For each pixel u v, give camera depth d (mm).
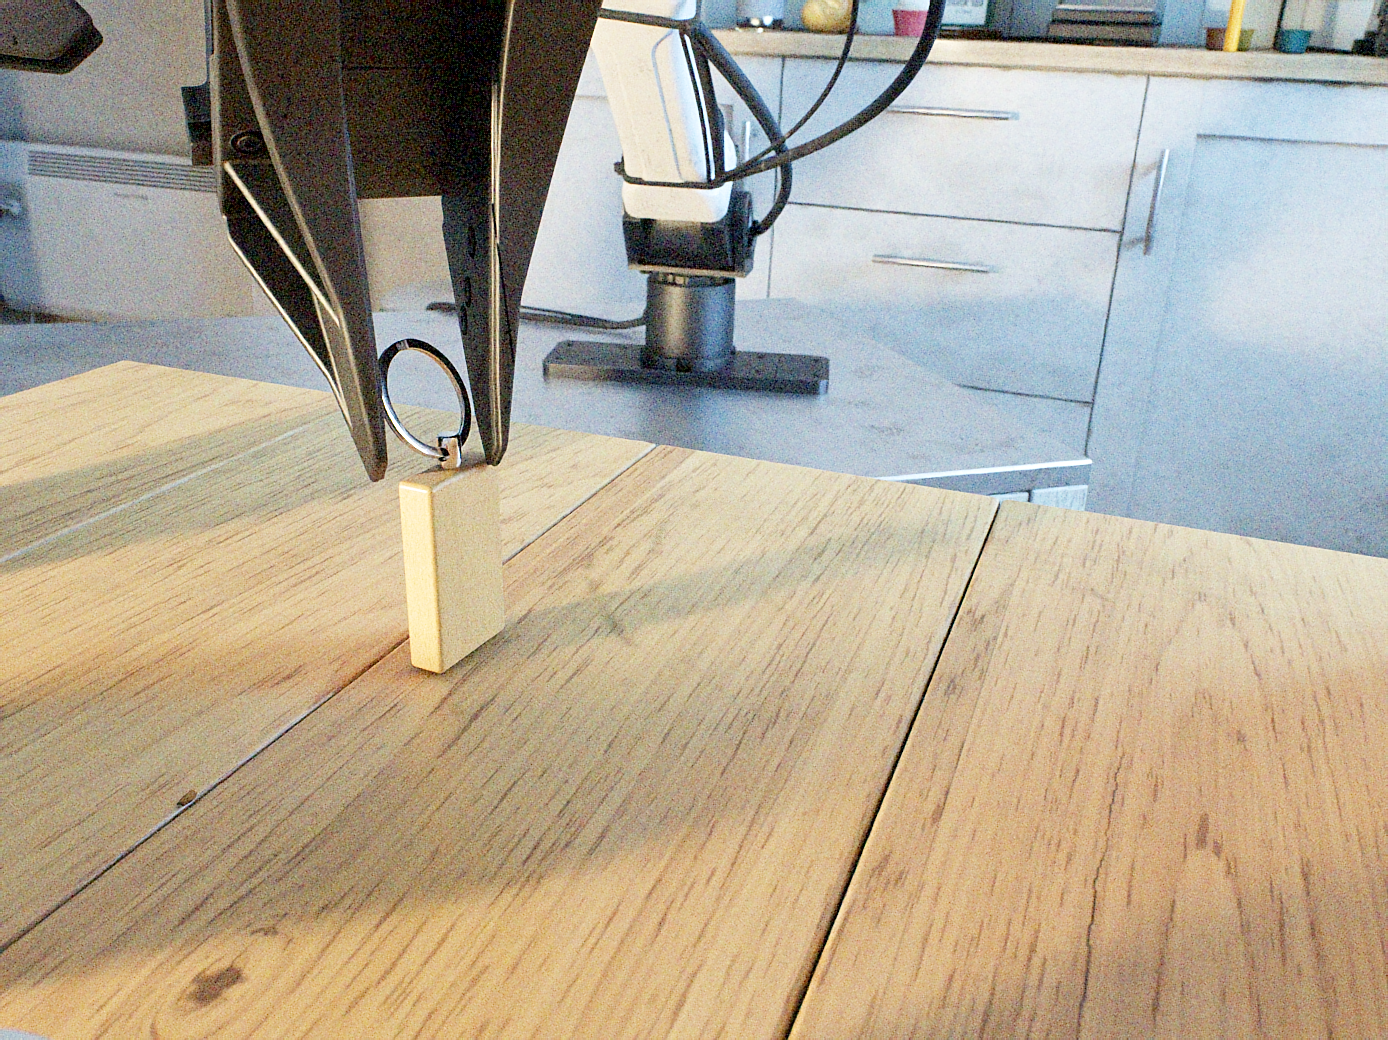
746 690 305
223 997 205
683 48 604
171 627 325
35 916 222
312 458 450
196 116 293
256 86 239
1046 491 724
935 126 1712
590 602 348
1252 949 225
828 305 1857
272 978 209
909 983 214
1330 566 391
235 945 216
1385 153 1540
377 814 253
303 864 237
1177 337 1704
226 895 228
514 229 276
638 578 364
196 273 2770
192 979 208
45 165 2826
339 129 251
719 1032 202
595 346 894
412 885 233
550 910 228
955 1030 204
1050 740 289
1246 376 1689
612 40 624
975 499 435
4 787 257
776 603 351
